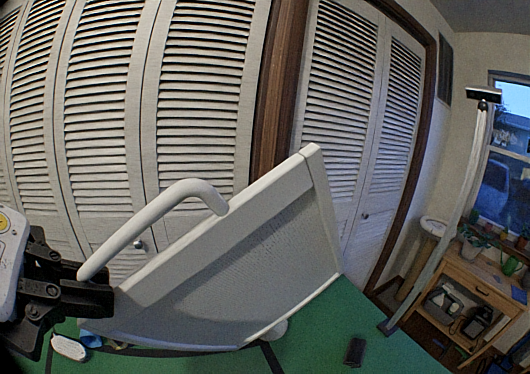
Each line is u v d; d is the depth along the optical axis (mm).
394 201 1096
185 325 143
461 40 906
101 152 384
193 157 534
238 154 589
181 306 127
